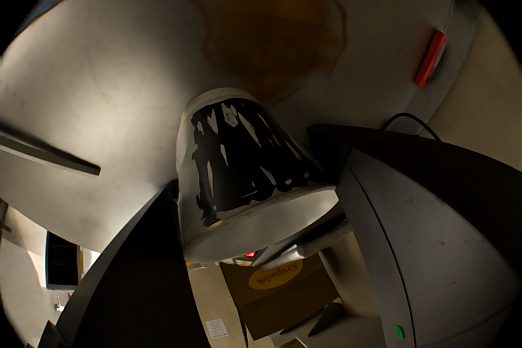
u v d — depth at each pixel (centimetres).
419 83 13.2
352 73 11.5
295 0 5.3
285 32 7.2
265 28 6.7
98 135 7.3
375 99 15.8
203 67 7.7
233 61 8.0
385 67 11.4
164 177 13.8
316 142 5.7
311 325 60.1
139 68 5.9
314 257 49.3
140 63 5.7
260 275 44.8
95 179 9.6
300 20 6.6
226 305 148.9
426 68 10.8
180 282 5.2
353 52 9.4
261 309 38.4
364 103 15.8
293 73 10.1
